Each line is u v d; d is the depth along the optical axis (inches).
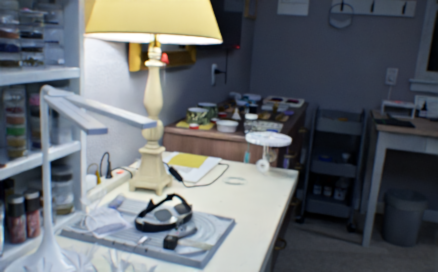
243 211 43.68
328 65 119.07
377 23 113.42
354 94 118.85
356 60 116.81
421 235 110.81
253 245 36.59
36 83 37.20
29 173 37.81
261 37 122.41
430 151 93.92
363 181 123.31
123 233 36.17
